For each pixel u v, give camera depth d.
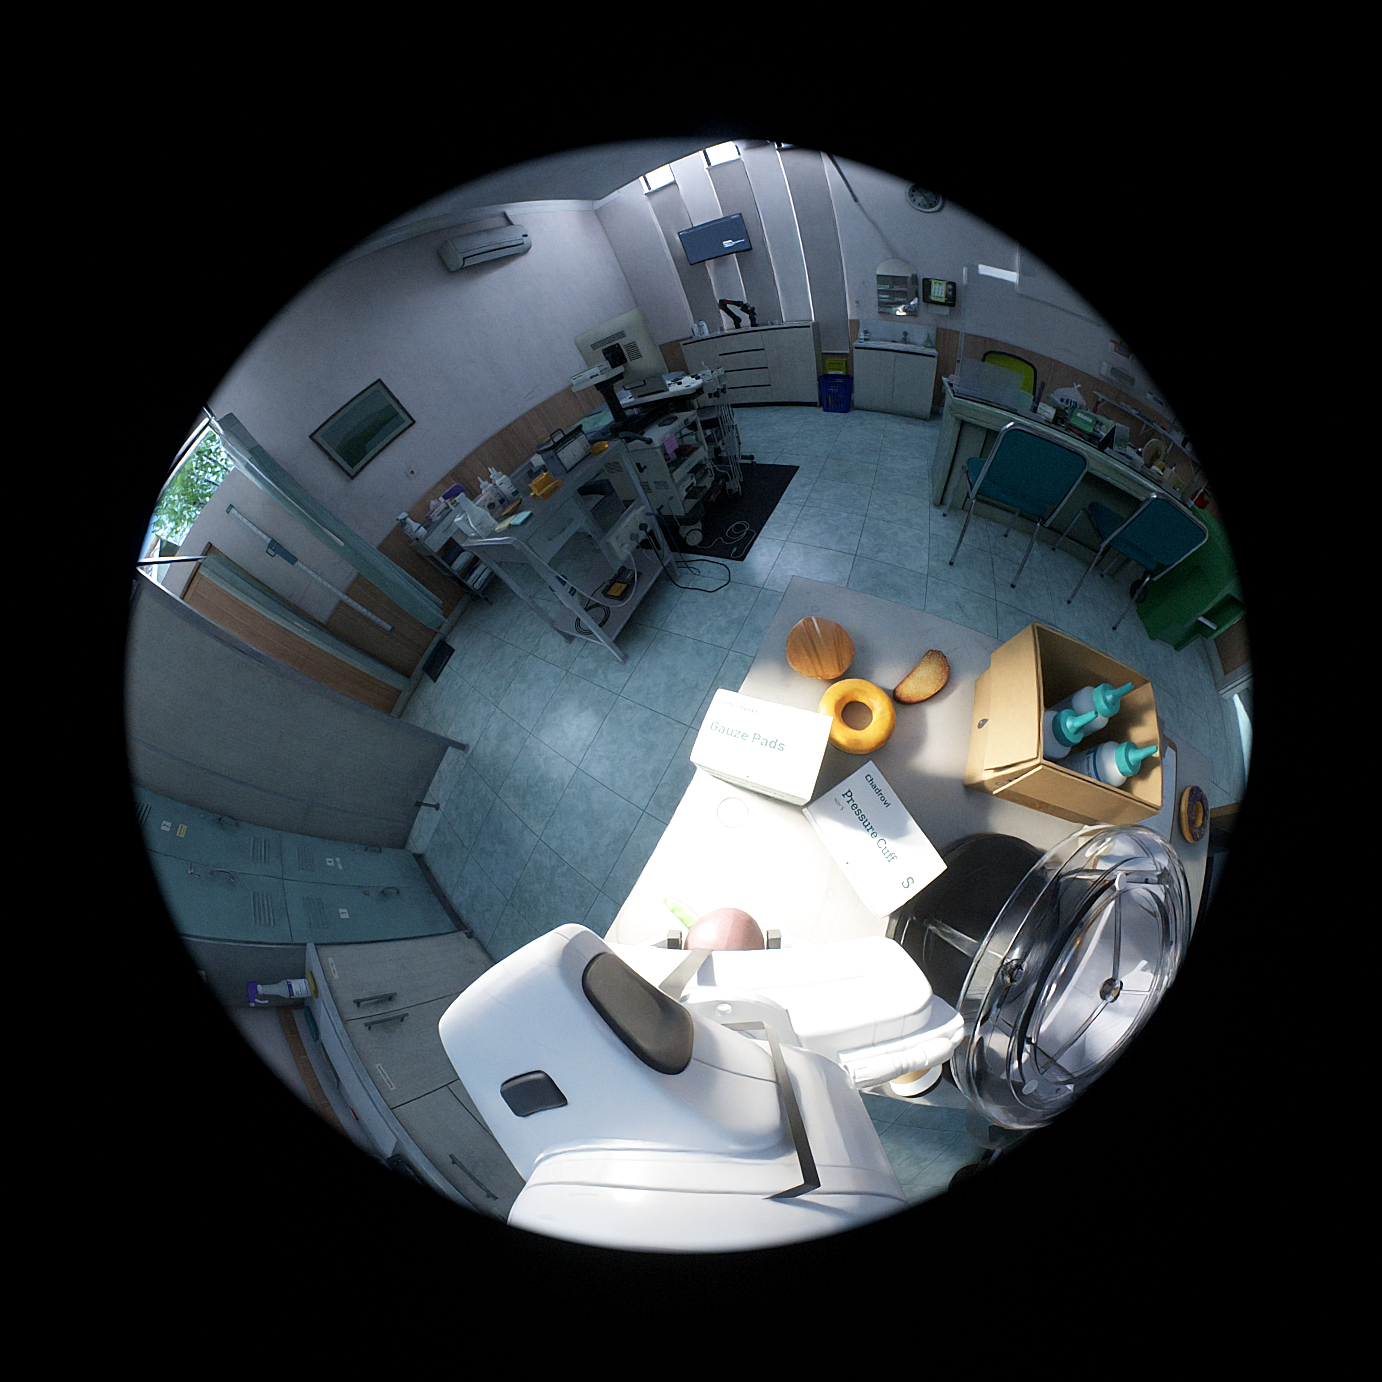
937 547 1.267
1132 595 0.673
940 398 1.721
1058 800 0.170
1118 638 0.694
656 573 1.480
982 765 0.263
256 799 0.526
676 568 1.610
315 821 0.813
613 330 0.769
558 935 0.054
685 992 0.102
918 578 1.232
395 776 1.231
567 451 0.884
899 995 0.072
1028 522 1.046
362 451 1.061
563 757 1.392
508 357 1.497
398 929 0.777
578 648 1.658
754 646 1.340
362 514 1.298
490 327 1.184
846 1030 0.064
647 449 1.187
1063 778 0.151
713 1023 0.051
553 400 2.093
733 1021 0.078
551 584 1.002
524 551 0.856
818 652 0.403
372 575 1.188
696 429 1.600
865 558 1.367
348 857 0.884
